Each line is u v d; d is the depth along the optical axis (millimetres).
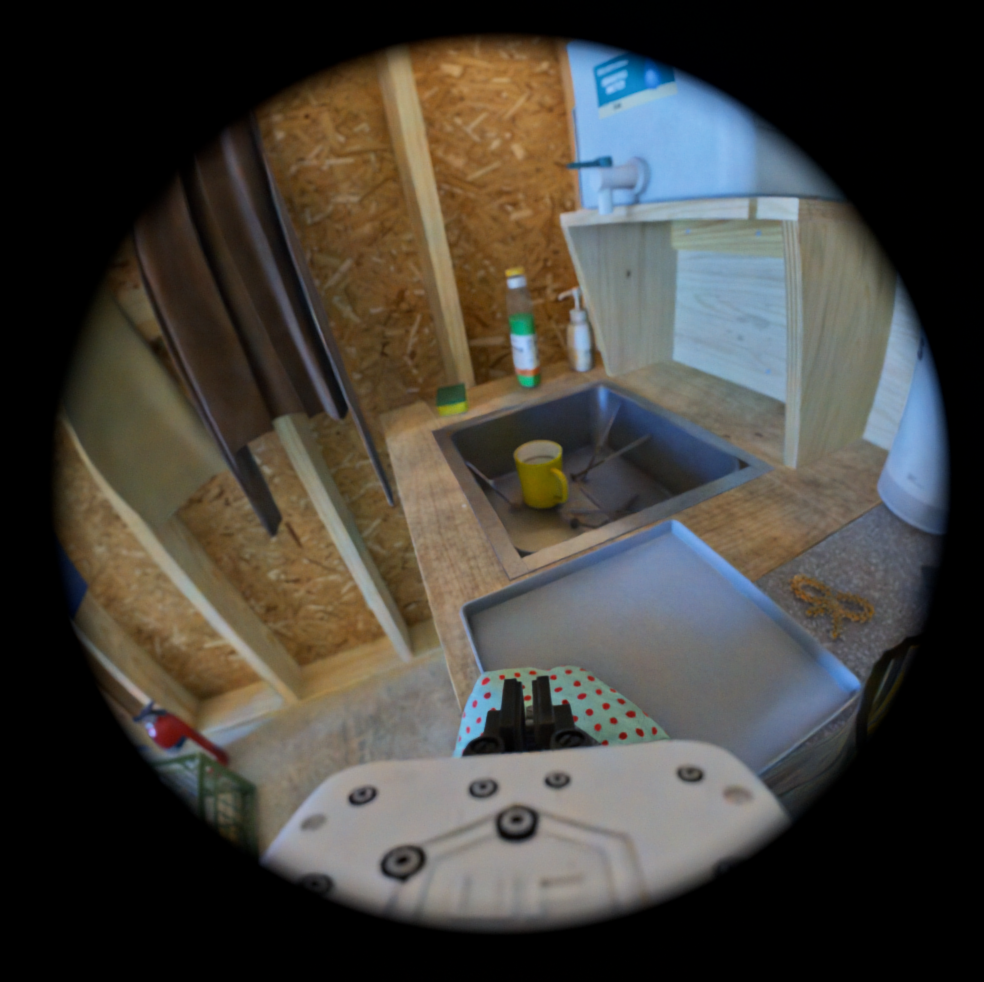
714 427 571
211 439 709
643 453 700
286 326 632
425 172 657
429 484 569
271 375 690
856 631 282
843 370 400
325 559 1156
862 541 353
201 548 986
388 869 54
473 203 829
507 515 688
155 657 1107
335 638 1327
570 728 119
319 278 801
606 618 338
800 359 365
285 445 817
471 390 851
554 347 1074
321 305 656
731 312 638
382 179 746
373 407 984
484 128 755
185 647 1130
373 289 850
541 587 376
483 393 826
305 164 684
